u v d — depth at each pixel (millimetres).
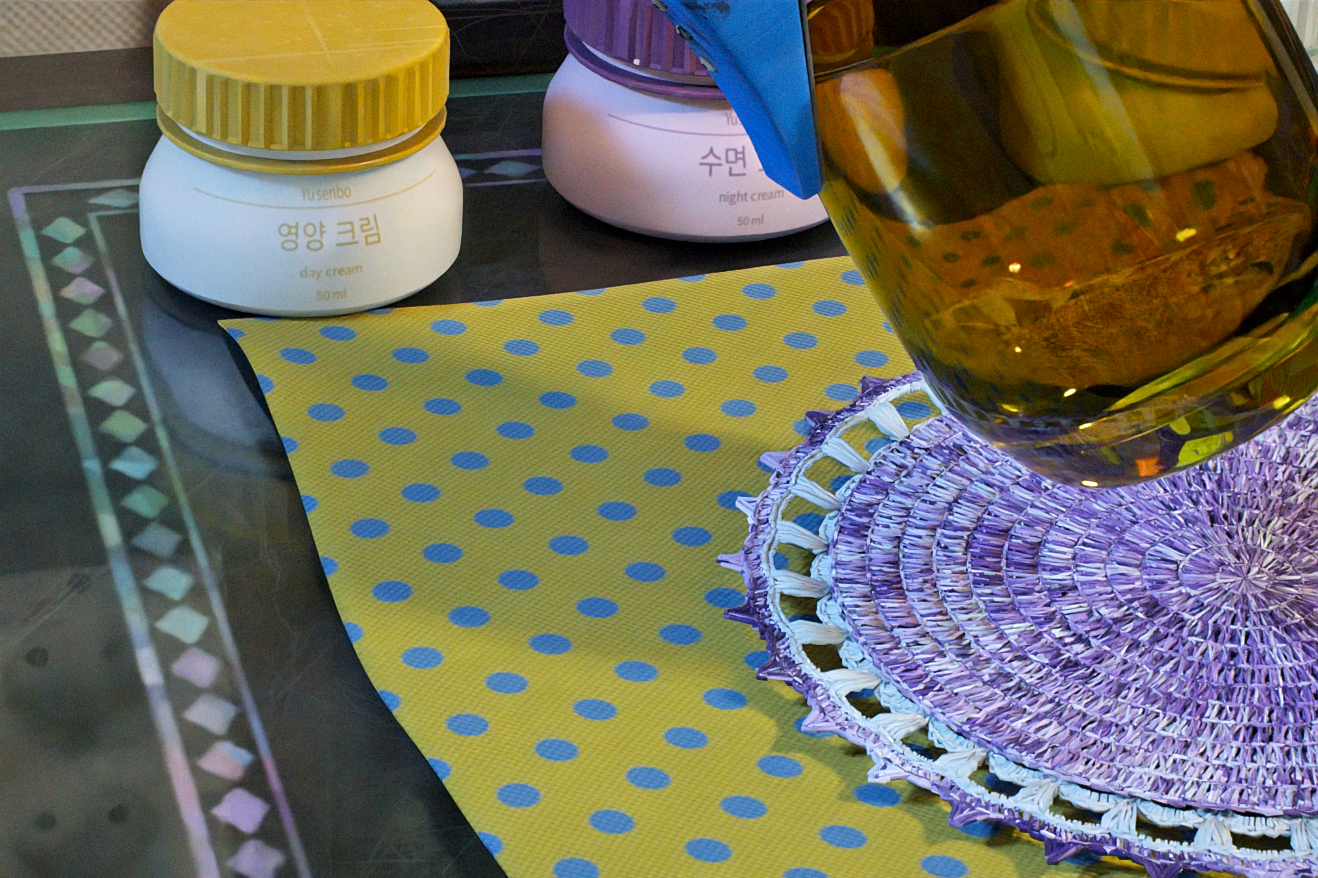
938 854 588
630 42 761
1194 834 596
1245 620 640
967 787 594
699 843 588
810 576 662
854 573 645
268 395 708
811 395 721
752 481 690
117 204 794
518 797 597
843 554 652
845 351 738
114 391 721
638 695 625
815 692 616
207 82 720
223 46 728
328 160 727
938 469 676
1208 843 582
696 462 696
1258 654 626
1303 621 635
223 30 735
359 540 665
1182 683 620
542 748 609
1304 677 621
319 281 732
